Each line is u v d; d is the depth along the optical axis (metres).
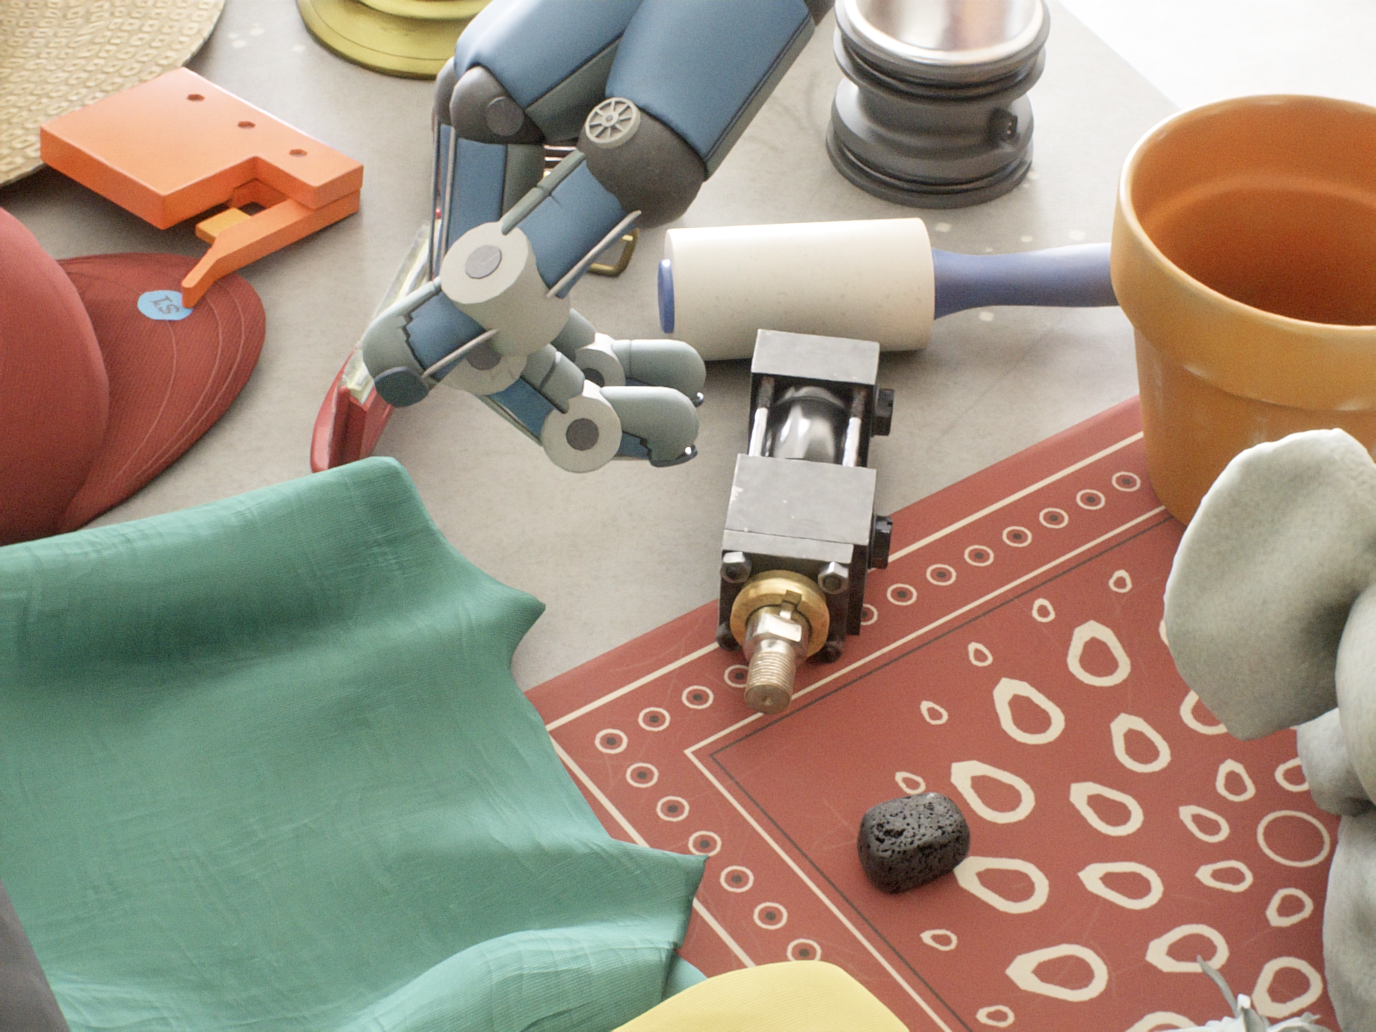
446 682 0.930
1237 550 0.811
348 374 0.998
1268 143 1.018
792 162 1.188
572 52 0.811
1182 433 0.985
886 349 1.080
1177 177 1.010
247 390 1.066
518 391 0.845
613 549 1.008
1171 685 0.966
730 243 1.060
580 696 0.953
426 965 0.848
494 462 1.040
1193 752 0.943
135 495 1.021
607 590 0.992
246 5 1.264
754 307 1.055
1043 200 1.173
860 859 0.897
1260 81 2.561
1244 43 2.607
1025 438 1.060
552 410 0.847
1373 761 0.747
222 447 1.042
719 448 1.050
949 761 0.936
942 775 0.932
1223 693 0.825
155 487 1.024
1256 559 0.804
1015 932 0.883
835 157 1.182
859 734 0.944
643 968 0.804
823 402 1.009
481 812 0.893
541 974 0.798
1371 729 0.746
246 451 1.041
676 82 0.799
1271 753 0.944
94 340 1.021
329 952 0.852
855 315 1.061
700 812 0.916
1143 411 1.014
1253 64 2.581
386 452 1.043
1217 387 0.951
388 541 0.956
